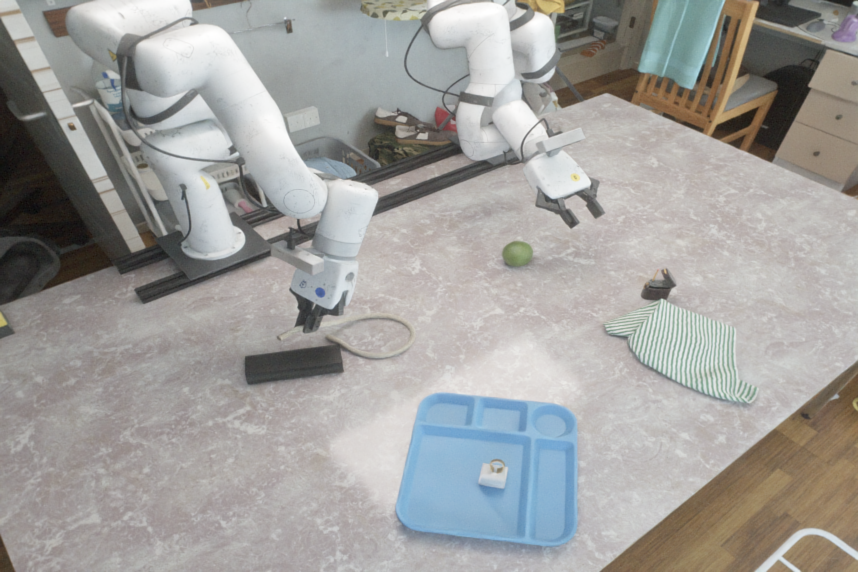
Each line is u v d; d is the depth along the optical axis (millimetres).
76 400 1081
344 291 1064
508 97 1537
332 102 2840
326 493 963
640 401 1104
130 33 822
